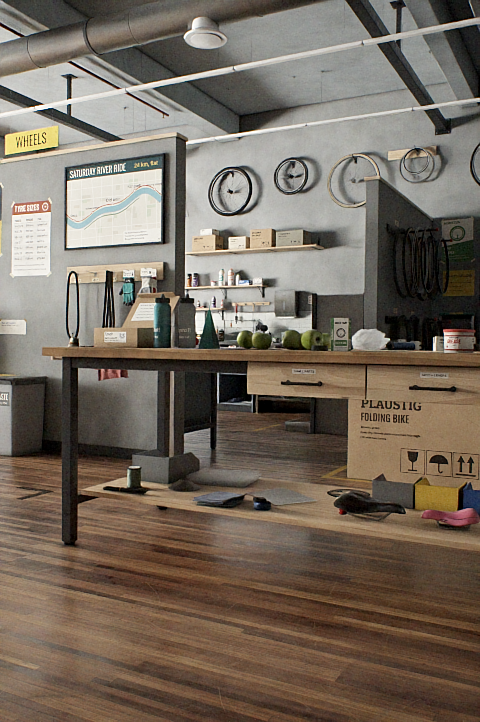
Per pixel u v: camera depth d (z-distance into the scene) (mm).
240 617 2196
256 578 2562
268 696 1704
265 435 6547
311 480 4413
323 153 8783
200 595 2384
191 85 8205
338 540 3070
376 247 6149
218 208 9398
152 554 2839
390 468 4388
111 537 3079
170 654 1929
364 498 2582
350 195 8627
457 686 1763
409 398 2240
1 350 5752
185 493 2947
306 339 2514
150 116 9400
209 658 1907
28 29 6077
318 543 3021
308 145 8875
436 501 2660
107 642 2002
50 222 5473
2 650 1941
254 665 1869
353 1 5046
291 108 8975
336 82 8104
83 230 5300
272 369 2466
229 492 2858
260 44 7093
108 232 5188
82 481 4305
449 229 8074
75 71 7852
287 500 2836
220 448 5712
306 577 2579
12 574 2575
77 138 10453
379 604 2317
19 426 5224
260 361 2602
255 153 9230
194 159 9674
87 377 5330
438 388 2158
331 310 6646
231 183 9408
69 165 5373
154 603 2306
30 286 5587
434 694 1721
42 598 2339
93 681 1770
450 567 2710
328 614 2227
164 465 3147
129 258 5122
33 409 5348
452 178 8048
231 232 9423
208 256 9599
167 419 3603
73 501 2959
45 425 5541
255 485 3128
